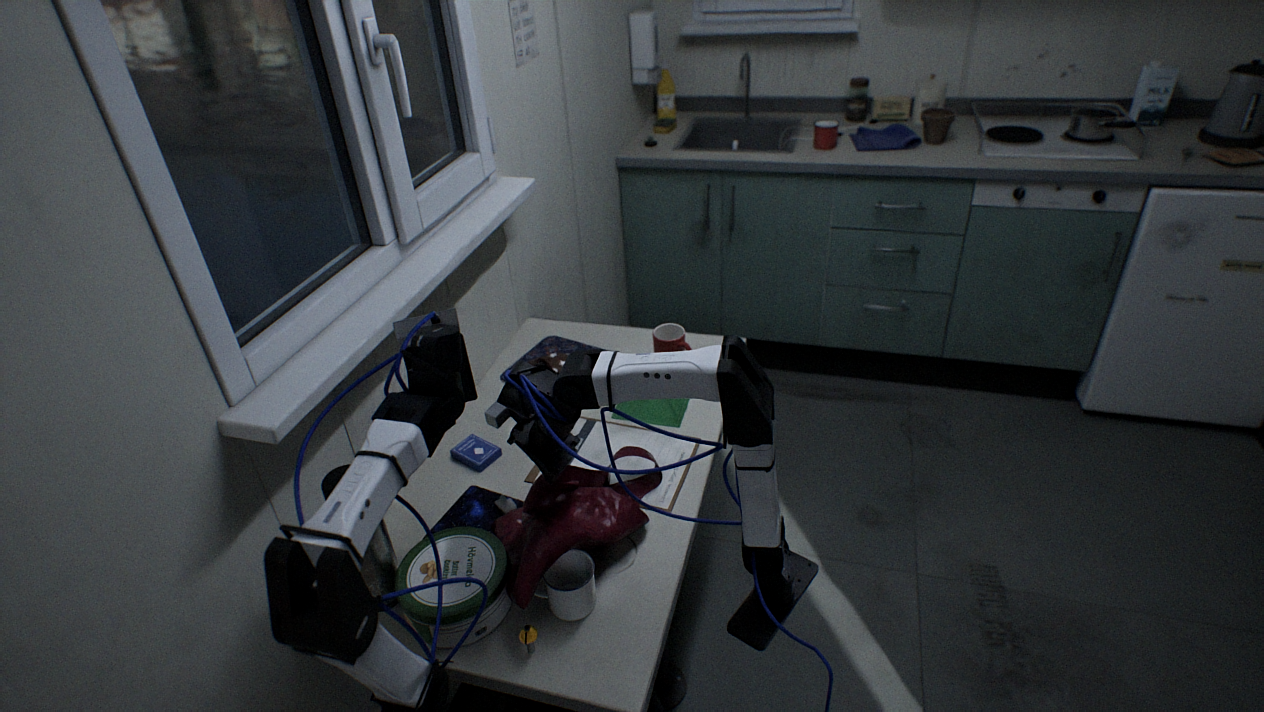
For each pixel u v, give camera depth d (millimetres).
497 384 1793
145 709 974
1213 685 1819
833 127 2536
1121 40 2552
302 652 800
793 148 2615
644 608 1222
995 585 2106
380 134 1295
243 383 1072
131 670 948
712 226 2736
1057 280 2478
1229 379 2446
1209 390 2484
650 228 2814
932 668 1908
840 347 2849
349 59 1225
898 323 2727
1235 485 2359
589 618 1213
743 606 1199
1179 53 2524
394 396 921
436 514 1438
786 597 1175
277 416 1036
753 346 3039
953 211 2457
